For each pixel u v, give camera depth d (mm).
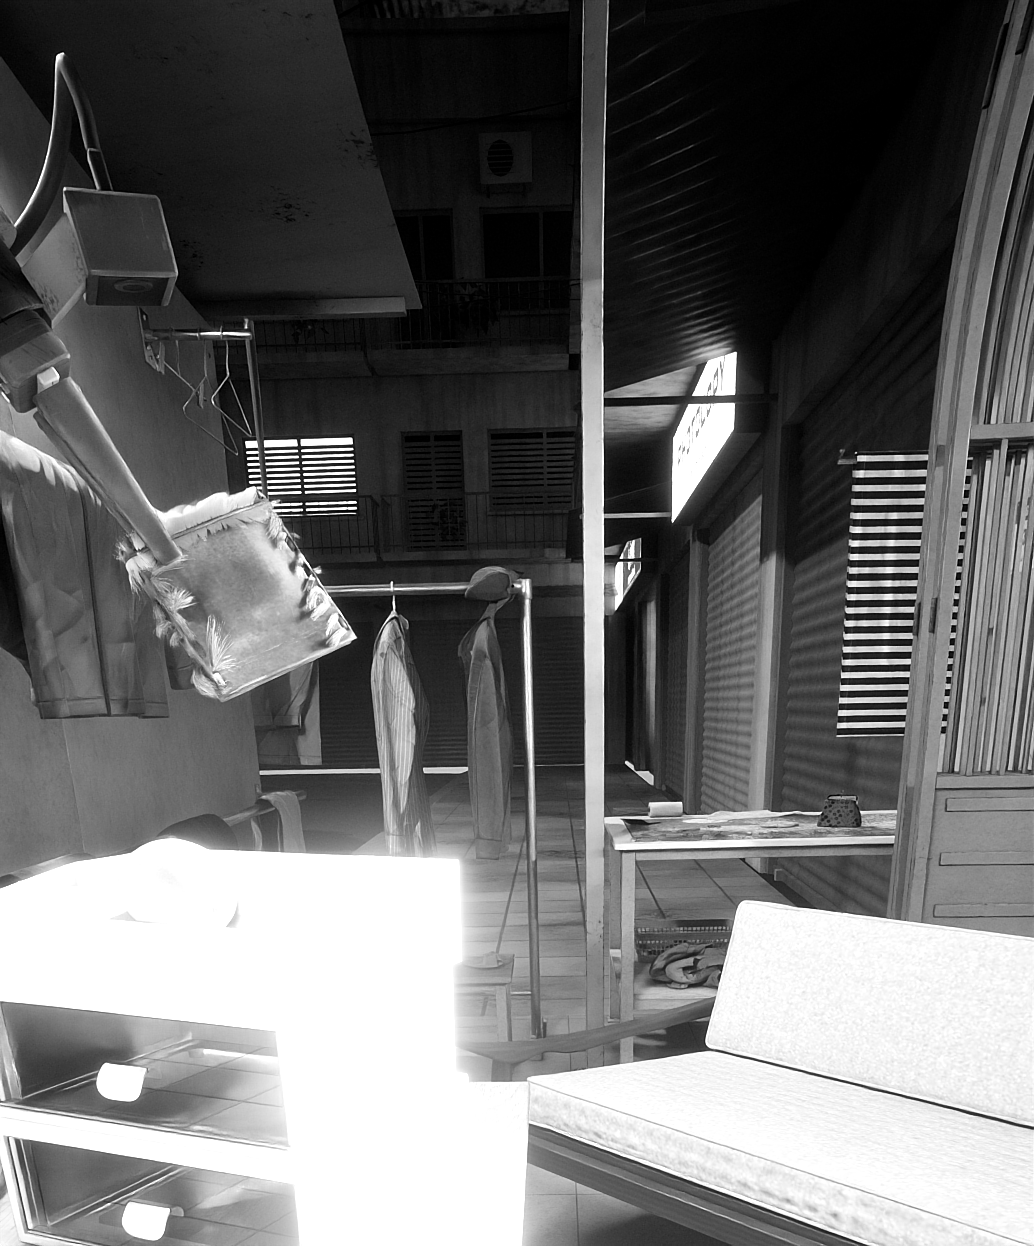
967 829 2813
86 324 1900
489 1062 3639
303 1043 711
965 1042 1996
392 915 777
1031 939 1932
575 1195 2630
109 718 1969
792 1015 2251
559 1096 2084
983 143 2426
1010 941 1955
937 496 2644
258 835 2595
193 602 738
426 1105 857
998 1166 1705
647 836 3285
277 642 763
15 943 762
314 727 3510
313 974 709
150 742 2167
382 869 836
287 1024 695
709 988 3418
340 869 825
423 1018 835
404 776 3357
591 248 2672
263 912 735
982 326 2412
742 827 3451
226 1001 707
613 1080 2106
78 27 1755
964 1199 1576
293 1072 707
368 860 874
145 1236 802
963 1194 1590
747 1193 1794
